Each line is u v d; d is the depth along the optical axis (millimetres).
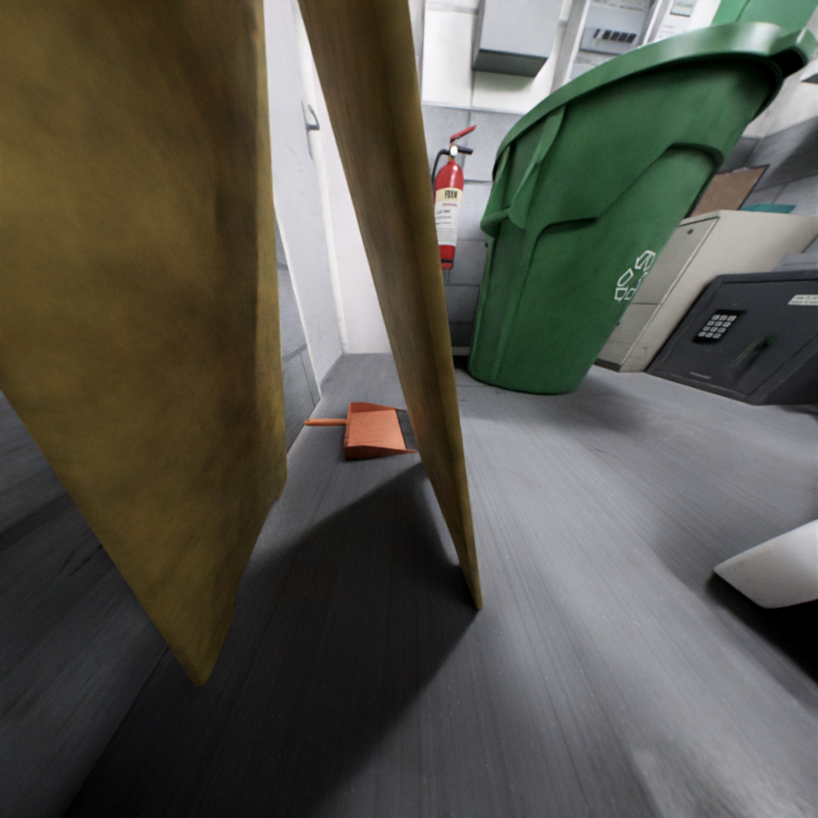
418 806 168
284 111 657
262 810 166
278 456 357
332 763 183
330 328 1147
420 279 72
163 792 171
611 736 197
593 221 570
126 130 78
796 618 273
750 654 244
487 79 838
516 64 798
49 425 71
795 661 240
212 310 139
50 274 65
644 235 572
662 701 214
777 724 204
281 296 525
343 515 388
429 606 276
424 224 64
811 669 235
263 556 325
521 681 224
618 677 227
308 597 282
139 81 80
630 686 222
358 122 85
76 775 166
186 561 152
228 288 153
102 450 86
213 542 186
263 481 298
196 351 130
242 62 132
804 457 562
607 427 675
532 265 684
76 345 73
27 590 147
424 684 221
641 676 228
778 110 953
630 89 446
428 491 440
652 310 1017
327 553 331
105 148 73
